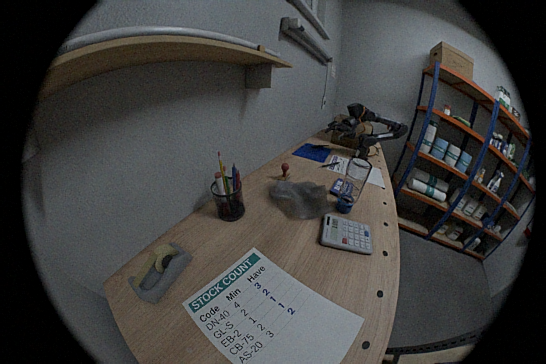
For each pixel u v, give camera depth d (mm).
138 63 123
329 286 242
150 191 259
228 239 331
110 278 152
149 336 98
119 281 160
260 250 314
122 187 193
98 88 86
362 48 980
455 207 817
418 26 440
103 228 156
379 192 525
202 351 114
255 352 131
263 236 348
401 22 532
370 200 480
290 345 145
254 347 139
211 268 262
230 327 165
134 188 220
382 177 634
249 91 419
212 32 146
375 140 690
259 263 285
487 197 611
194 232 334
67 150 67
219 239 328
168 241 295
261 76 351
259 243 330
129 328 88
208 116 335
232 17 218
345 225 364
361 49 993
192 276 237
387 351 234
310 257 303
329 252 313
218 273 255
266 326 175
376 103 1243
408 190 1151
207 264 268
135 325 102
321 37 659
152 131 223
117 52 58
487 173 566
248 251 309
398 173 1447
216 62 274
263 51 249
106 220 164
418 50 629
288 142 807
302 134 948
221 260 282
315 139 1042
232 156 474
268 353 131
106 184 158
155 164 254
